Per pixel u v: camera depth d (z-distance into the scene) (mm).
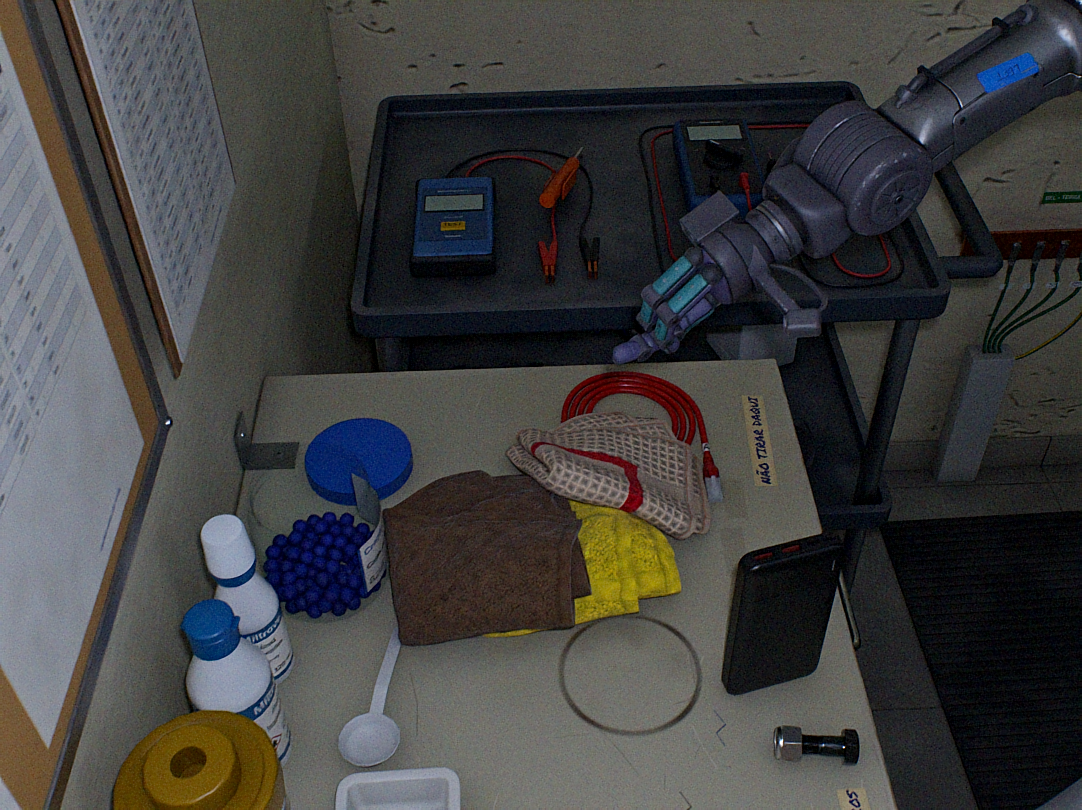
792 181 689
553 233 1280
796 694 823
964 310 1901
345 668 846
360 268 1213
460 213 1268
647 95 1477
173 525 801
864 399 2028
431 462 995
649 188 1346
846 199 676
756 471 980
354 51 1565
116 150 659
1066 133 1684
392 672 830
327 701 826
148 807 612
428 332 1174
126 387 685
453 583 834
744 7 1540
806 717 809
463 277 1234
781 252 688
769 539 926
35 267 564
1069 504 2075
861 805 761
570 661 846
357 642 862
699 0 1532
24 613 538
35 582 551
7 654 520
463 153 1416
